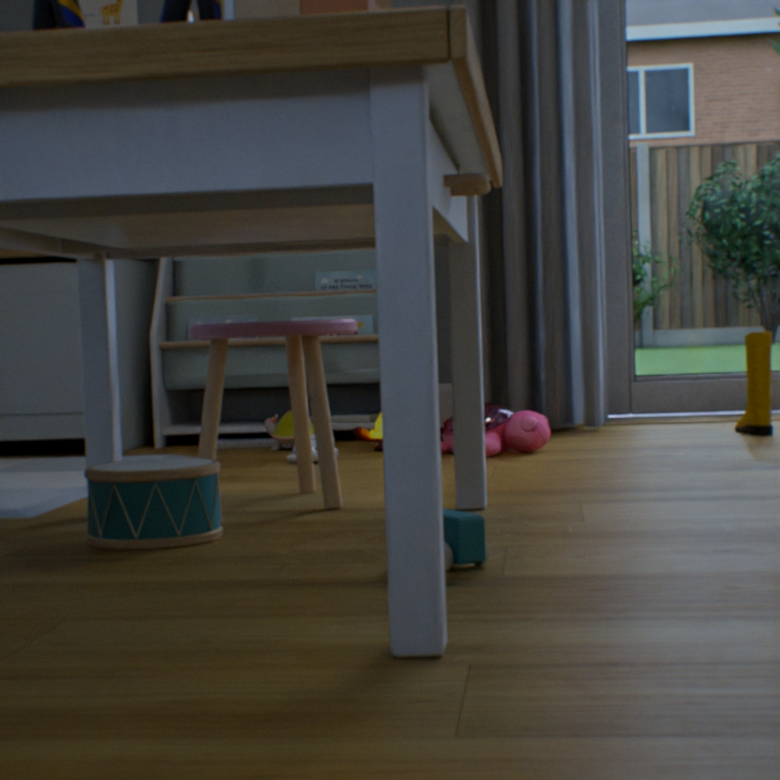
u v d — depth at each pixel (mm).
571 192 3455
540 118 3322
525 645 1152
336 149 1117
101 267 2043
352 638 1201
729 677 1027
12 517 2108
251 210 1320
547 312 3334
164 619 1311
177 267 3471
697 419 3565
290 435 3100
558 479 2354
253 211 1366
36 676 1108
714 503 1982
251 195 1315
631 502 2025
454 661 1106
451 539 1509
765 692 983
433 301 1121
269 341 3297
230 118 1125
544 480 2347
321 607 1340
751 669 1048
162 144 1132
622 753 857
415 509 1112
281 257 3441
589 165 3300
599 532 1750
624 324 3685
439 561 1114
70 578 1555
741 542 1634
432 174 1330
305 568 1563
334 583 1464
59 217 1336
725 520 1814
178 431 3333
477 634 1199
